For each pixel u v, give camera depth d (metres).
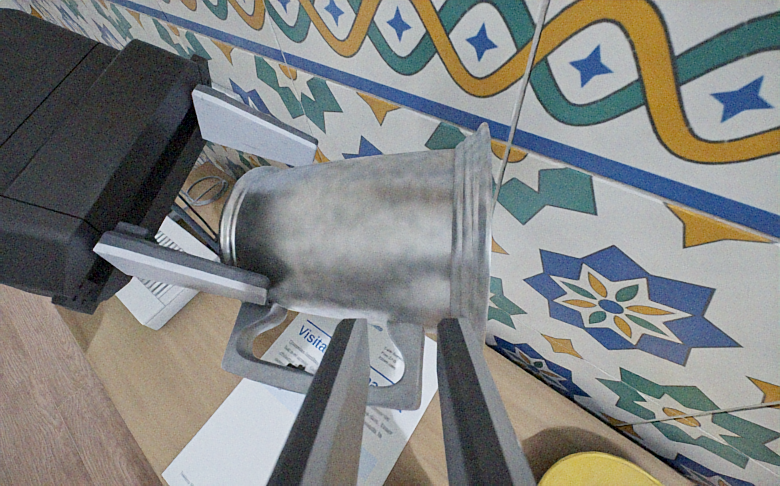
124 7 0.398
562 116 0.151
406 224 0.123
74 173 0.107
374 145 0.265
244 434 0.366
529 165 0.182
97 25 0.523
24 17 0.122
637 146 0.139
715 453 0.270
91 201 0.106
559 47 0.131
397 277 0.126
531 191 0.194
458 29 0.152
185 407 0.391
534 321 0.305
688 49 0.108
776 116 0.106
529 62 0.144
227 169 0.667
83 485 1.061
